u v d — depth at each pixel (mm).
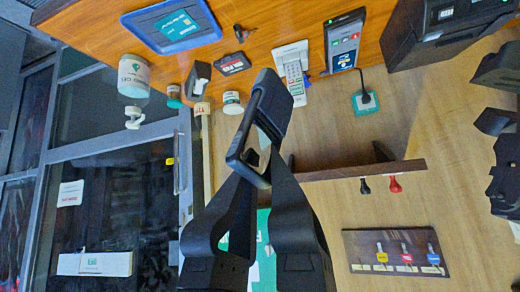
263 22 438
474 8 334
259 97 136
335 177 503
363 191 539
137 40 450
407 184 576
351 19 430
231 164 108
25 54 1544
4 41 1237
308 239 71
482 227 507
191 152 821
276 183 104
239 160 106
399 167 460
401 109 617
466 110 563
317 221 109
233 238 125
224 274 92
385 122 626
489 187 180
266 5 398
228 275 95
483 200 516
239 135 115
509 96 537
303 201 87
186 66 558
